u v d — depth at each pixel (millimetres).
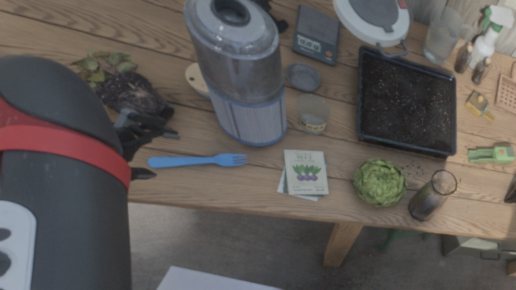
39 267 358
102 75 791
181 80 927
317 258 1671
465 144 1220
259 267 1577
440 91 1180
